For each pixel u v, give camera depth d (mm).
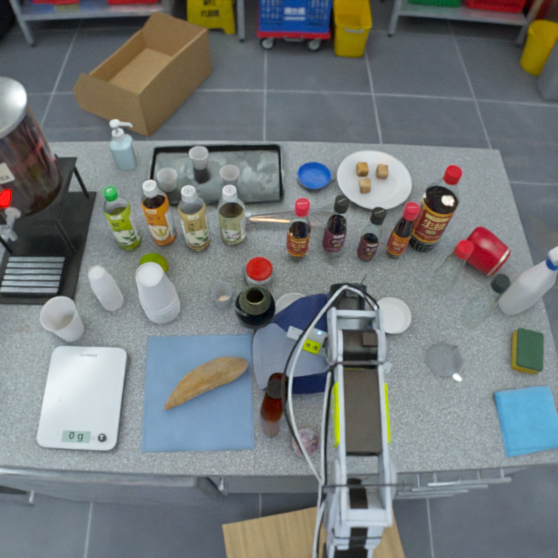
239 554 898
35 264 1143
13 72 2808
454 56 2996
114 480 991
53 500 1694
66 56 2885
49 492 1316
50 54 2893
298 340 829
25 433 979
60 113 2638
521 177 2521
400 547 912
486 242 1142
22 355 1062
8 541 1615
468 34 3125
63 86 2748
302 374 980
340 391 673
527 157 2595
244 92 2747
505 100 2815
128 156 1283
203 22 2942
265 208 1278
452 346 1093
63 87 2743
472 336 1123
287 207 1282
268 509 1717
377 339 696
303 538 917
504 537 1681
